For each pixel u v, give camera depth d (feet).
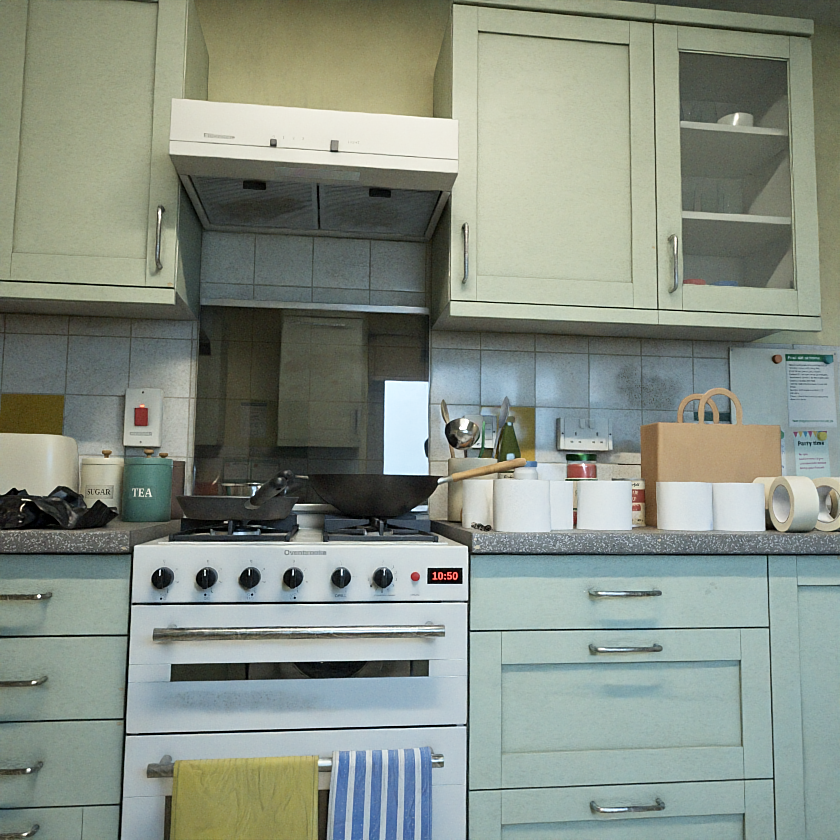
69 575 4.344
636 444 6.816
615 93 6.009
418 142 5.248
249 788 4.097
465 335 6.702
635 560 4.784
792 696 4.838
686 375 6.936
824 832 4.813
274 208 6.001
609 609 4.734
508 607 4.653
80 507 4.648
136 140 5.488
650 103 6.012
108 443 6.231
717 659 4.796
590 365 6.827
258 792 4.101
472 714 4.568
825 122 7.377
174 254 5.426
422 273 6.701
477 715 4.571
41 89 5.433
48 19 5.484
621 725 4.706
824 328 7.180
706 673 4.805
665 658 4.753
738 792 4.738
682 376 6.931
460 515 5.678
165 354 6.353
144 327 6.350
